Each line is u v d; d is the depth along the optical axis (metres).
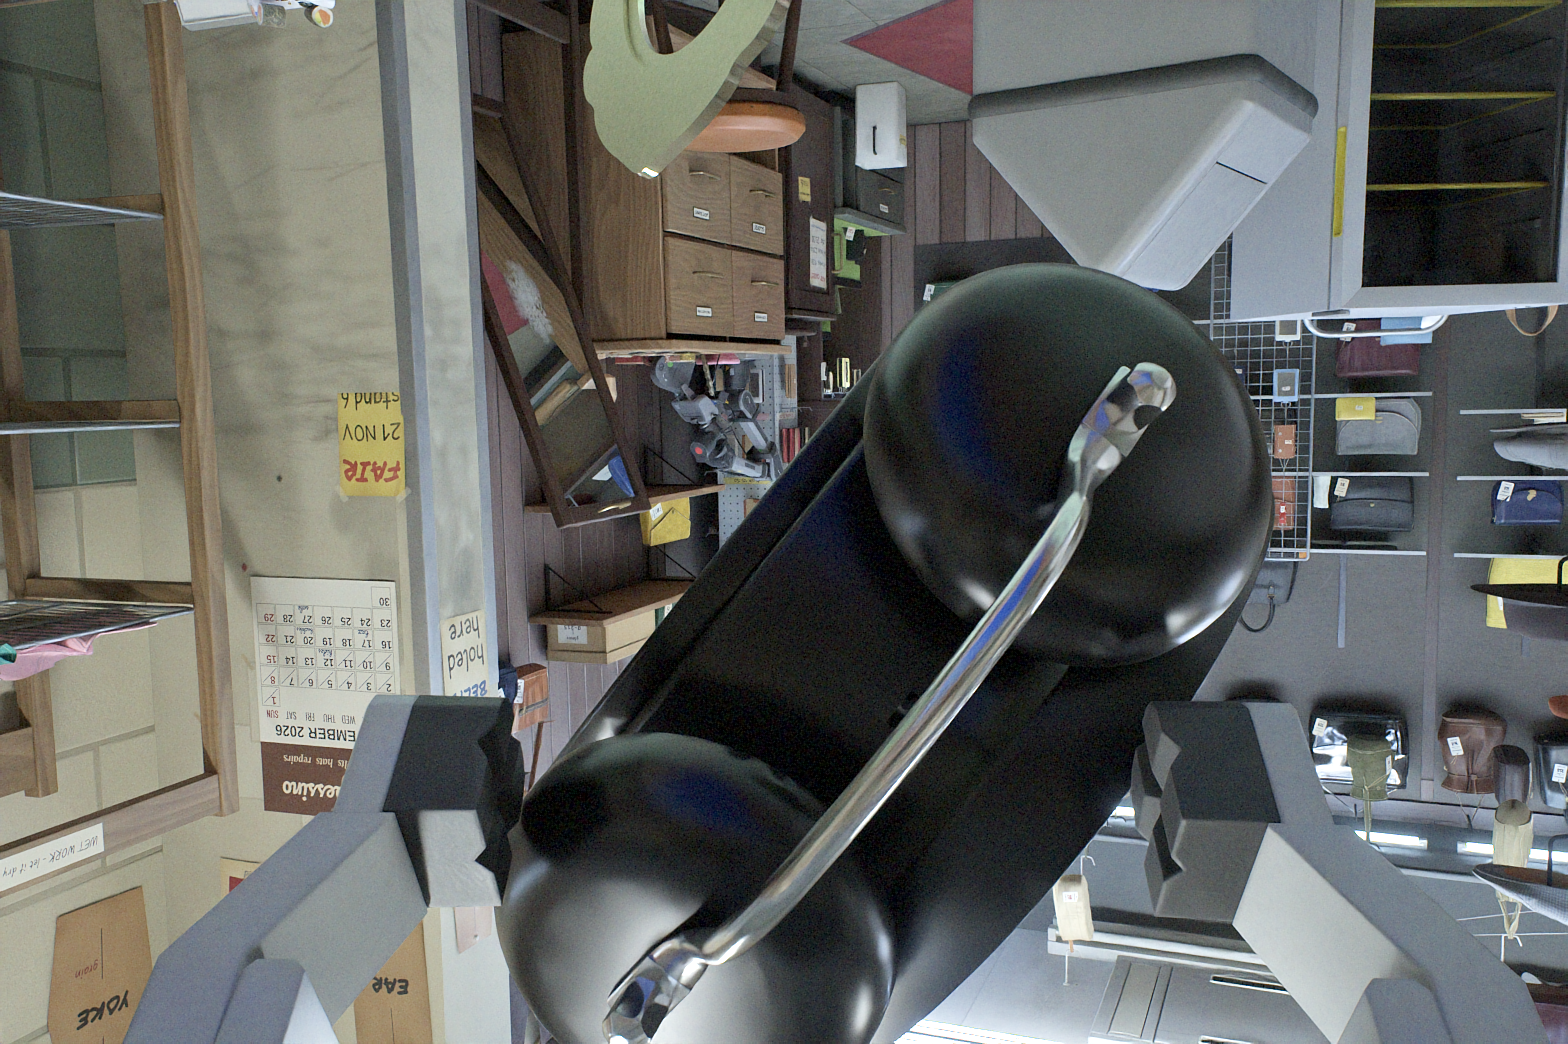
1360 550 4.712
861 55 4.220
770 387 4.526
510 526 3.660
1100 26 1.777
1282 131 1.854
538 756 3.822
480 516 2.468
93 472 2.441
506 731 0.155
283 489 2.409
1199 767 0.143
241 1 1.909
